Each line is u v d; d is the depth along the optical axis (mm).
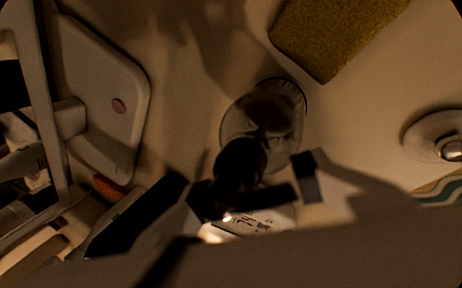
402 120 150
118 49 229
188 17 177
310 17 132
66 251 568
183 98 226
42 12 262
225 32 171
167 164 304
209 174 275
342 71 150
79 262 68
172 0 176
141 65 227
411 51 129
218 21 168
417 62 131
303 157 77
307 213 237
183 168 292
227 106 208
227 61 183
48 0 236
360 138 169
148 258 53
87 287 53
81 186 480
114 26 215
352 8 121
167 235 80
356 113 160
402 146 159
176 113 243
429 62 128
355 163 182
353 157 180
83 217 438
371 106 154
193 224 90
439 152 131
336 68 138
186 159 279
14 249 520
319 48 138
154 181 346
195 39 185
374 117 157
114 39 224
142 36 207
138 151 319
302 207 235
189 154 271
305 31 136
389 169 172
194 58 195
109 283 51
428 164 158
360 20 123
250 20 158
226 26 168
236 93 196
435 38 122
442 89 132
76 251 279
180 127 252
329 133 178
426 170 161
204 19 172
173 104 237
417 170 163
